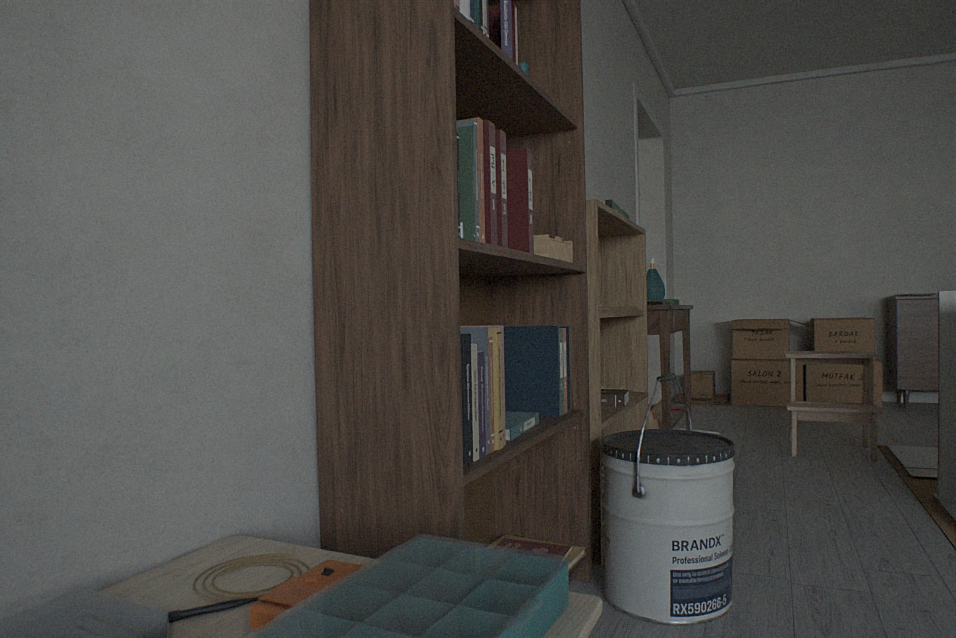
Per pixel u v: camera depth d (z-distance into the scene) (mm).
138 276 823
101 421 772
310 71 1113
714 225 5288
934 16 3921
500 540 1753
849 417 3005
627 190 3703
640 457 1495
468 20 1089
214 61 940
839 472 2778
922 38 4263
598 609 685
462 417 1121
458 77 1318
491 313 1830
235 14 977
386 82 1048
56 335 722
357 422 1086
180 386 882
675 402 4987
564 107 1726
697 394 5008
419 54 1021
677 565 1467
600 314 1905
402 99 1036
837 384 4512
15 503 675
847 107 4847
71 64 737
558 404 1617
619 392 2223
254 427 1010
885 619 1444
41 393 705
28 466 689
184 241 891
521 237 1432
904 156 4693
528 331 1649
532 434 1391
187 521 887
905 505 2277
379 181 1057
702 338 5349
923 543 1900
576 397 1731
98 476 767
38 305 703
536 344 1640
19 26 680
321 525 1124
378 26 1052
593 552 1850
